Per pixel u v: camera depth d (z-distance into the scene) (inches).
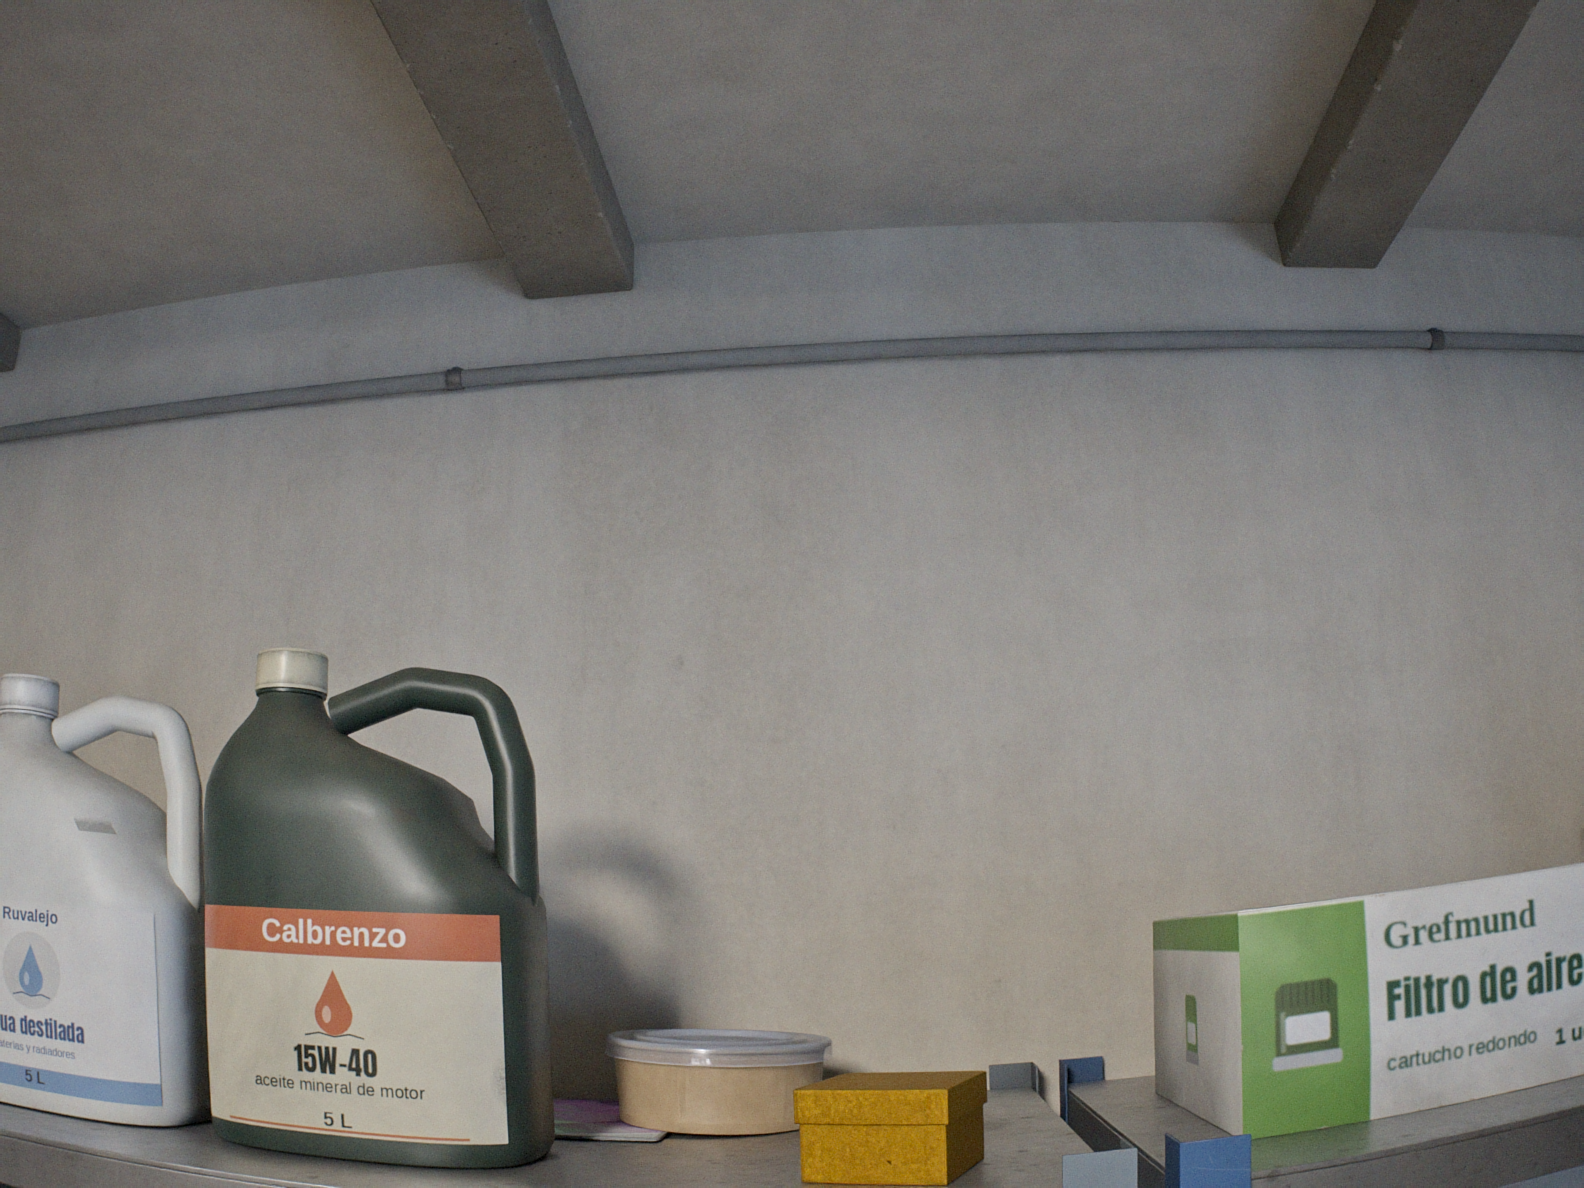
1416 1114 23.69
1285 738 40.31
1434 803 39.30
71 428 45.85
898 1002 39.04
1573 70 33.99
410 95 36.63
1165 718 40.79
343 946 25.87
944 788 40.72
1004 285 45.17
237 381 46.42
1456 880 38.54
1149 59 36.02
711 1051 30.39
